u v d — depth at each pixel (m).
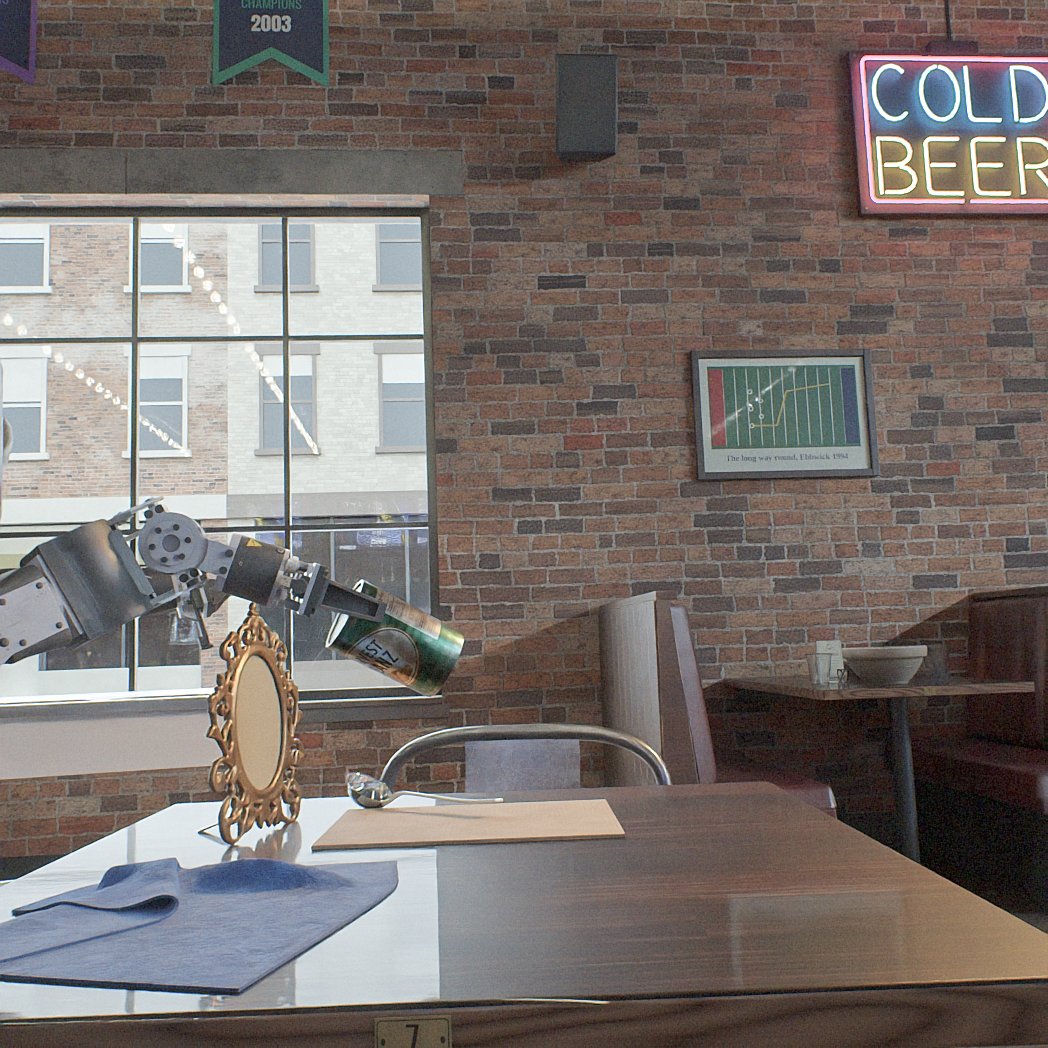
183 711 2.337
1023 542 4.639
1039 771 3.348
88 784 4.184
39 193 4.449
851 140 4.804
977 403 4.700
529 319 4.572
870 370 4.649
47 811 4.159
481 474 4.471
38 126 4.492
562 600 4.434
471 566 4.419
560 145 4.413
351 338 4.639
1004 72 4.857
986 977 0.536
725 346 4.633
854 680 3.824
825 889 0.732
